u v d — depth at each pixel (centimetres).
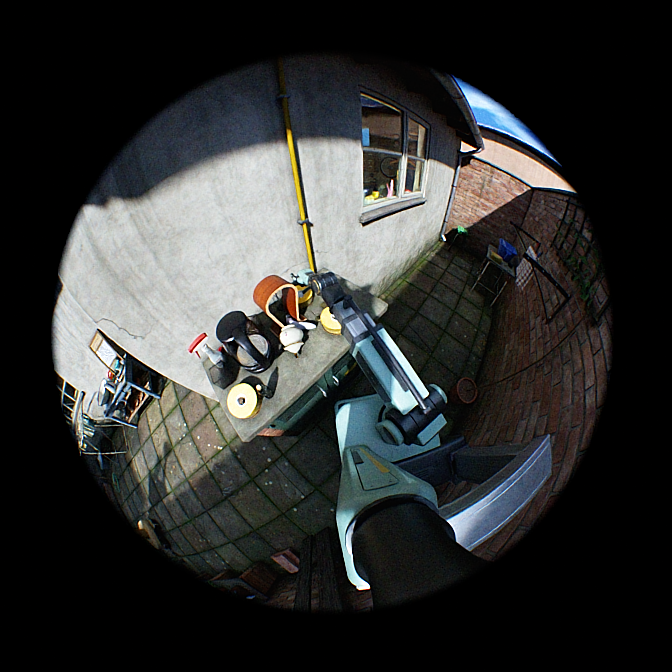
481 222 199.5
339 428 50.6
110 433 81.6
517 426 44.1
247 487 96.6
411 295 200.6
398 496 7.4
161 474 84.0
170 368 56.2
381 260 152.3
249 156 34.1
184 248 39.9
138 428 110.2
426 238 219.0
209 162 26.6
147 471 78.7
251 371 65.7
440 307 187.6
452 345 158.5
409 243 179.7
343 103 30.5
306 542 64.0
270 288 56.6
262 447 118.8
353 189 76.4
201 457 107.7
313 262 93.0
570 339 26.3
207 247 46.7
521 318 91.4
